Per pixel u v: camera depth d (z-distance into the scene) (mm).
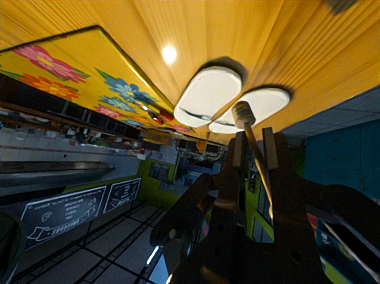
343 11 77
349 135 1415
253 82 156
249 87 168
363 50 96
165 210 6344
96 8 108
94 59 176
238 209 61
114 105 389
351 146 1372
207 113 271
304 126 1728
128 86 237
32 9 123
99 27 127
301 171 2573
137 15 107
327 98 156
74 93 351
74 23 129
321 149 1750
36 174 2440
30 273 2478
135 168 6891
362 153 1259
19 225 1445
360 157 1271
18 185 2523
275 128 292
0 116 1250
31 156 2861
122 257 3259
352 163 1331
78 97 374
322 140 1761
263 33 99
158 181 6744
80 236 3625
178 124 452
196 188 79
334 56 104
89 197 2916
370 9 74
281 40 101
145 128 747
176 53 138
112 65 181
